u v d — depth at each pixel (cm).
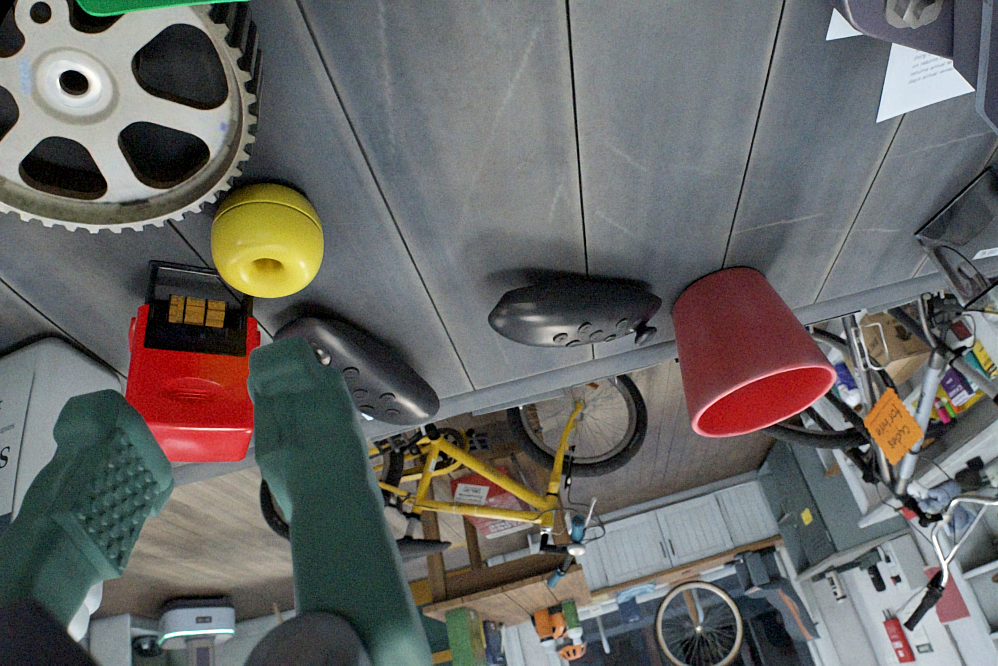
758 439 386.2
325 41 21.9
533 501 184.5
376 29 22.1
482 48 24.1
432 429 195.6
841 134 34.4
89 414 12.6
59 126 18.6
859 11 21.6
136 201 22.4
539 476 235.9
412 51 23.3
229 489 241.2
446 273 35.4
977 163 40.6
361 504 10.8
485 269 36.0
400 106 25.3
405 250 32.8
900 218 44.0
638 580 406.5
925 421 150.1
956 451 190.3
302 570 9.6
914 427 152.5
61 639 5.2
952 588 284.0
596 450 320.3
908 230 45.8
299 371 14.0
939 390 205.3
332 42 22.0
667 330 48.7
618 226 36.0
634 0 24.1
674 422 317.0
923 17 21.0
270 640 8.2
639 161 32.0
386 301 36.0
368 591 9.2
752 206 38.0
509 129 28.0
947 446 283.9
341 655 8.0
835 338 236.6
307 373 14.1
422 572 437.6
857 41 28.8
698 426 42.4
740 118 31.3
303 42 21.6
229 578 339.1
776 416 46.1
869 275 50.3
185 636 333.0
